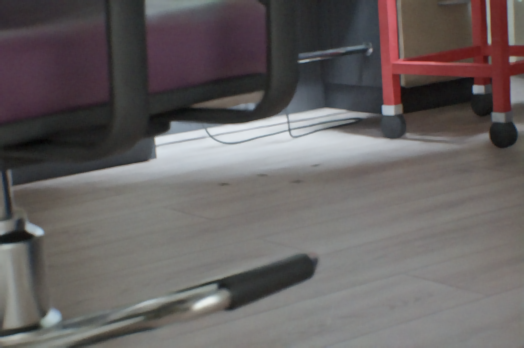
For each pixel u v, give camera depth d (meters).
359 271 2.120
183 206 2.725
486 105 3.624
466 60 3.839
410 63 3.281
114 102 1.045
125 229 2.547
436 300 1.929
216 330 1.859
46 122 1.128
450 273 2.070
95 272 2.233
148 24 1.224
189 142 3.558
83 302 2.052
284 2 1.191
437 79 3.778
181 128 3.730
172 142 3.579
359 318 1.868
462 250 2.207
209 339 1.820
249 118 1.223
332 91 3.991
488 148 3.148
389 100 3.351
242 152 3.337
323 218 2.521
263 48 1.336
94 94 1.166
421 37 3.723
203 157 3.304
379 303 1.935
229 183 2.936
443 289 1.984
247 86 1.329
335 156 3.186
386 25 3.311
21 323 1.359
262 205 2.679
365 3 3.785
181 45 1.243
